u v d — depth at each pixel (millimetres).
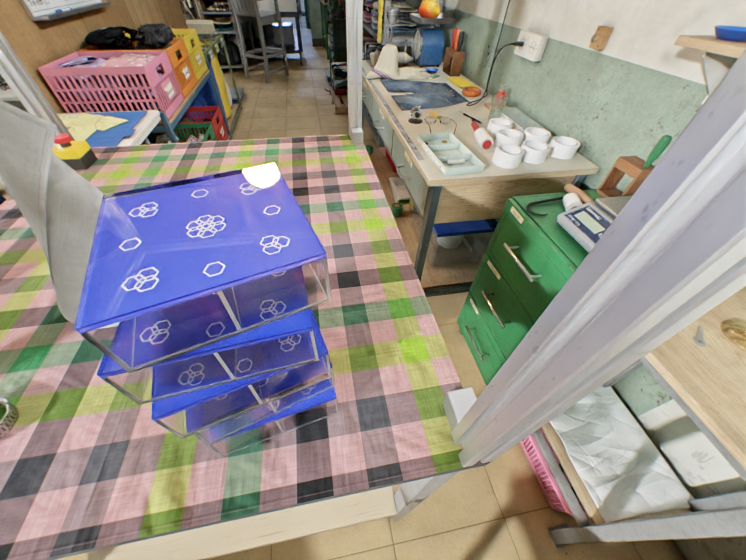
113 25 2168
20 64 759
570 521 1022
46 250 418
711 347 606
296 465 356
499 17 1561
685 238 112
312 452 366
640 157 963
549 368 191
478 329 1288
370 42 3356
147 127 1451
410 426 388
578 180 1150
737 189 97
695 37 692
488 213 1209
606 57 1035
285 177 826
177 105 1896
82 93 1586
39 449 362
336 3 4539
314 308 517
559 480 931
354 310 516
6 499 329
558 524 1016
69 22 1754
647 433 1041
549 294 850
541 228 876
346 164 886
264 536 804
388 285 557
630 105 976
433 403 409
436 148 1160
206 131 2378
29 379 421
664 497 891
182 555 776
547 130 1329
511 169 1077
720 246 102
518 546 975
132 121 1452
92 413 392
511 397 253
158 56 1719
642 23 915
